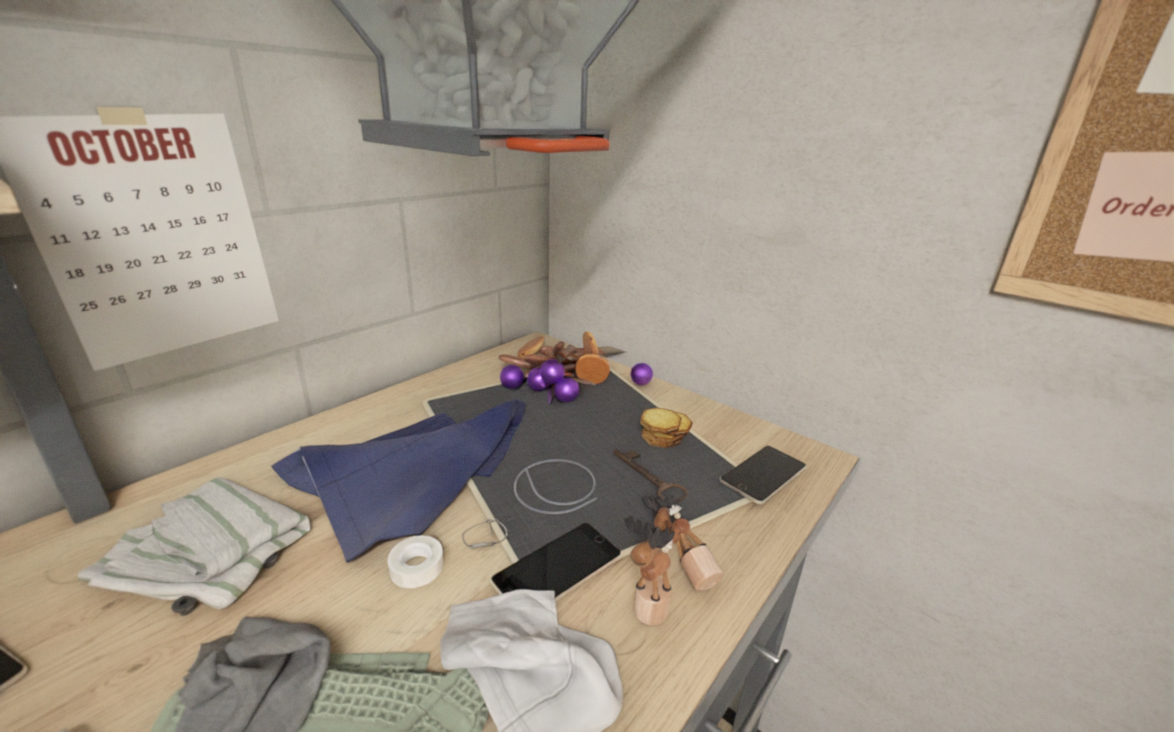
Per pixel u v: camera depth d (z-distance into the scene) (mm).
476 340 1094
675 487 720
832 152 755
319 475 700
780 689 1125
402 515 611
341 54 740
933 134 675
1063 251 620
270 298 763
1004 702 830
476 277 1045
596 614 539
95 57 560
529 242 1127
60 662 471
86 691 450
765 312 893
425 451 727
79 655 478
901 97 685
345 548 595
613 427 849
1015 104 617
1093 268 608
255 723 419
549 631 506
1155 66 534
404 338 959
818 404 881
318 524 636
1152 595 671
